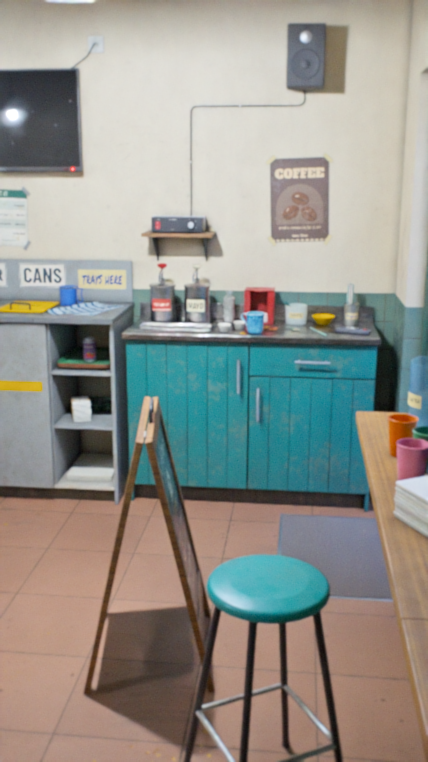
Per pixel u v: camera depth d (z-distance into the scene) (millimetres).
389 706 2566
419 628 1287
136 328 4006
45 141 4072
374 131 3968
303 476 4000
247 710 1915
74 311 4011
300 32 3718
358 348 3806
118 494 4108
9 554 3581
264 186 4096
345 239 4116
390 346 4227
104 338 4388
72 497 4177
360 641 2921
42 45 4048
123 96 4065
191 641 2920
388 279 4141
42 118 4045
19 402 4012
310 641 2920
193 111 4044
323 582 1998
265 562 2084
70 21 4003
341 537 3742
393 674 2729
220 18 3919
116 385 3988
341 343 3780
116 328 3950
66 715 2522
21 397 4004
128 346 3936
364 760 2330
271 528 3845
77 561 3517
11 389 3999
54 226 4274
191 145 4087
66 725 2476
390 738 2421
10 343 3939
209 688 2624
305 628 3003
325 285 4186
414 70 3684
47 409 4004
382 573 3407
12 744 2394
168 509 2461
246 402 3938
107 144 4134
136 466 2423
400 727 2469
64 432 4231
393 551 1548
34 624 3028
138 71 4026
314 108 3973
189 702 2584
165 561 3518
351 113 3959
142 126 4091
